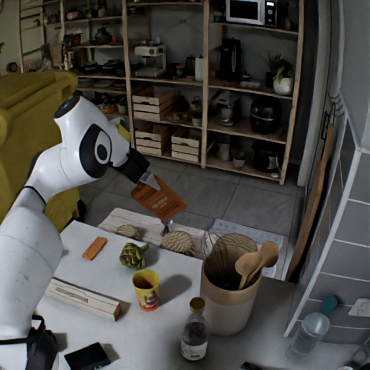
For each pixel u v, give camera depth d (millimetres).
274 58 2730
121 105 3470
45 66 4089
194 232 1454
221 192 3023
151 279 950
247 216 2714
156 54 2986
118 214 1570
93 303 906
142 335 866
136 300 979
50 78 1935
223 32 3024
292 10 2598
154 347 831
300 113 3153
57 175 593
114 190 3072
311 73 2878
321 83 2484
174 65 3202
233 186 3106
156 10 3151
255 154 3138
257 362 770
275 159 3106
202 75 2968
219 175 3279
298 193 2987
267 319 899
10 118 1416
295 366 736
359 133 512
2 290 333
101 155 597
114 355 802
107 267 1099
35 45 4015
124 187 3114
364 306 639
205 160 3345
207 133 3486
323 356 745
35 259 387
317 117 2663
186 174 3302
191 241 1279
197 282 1042
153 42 2976
